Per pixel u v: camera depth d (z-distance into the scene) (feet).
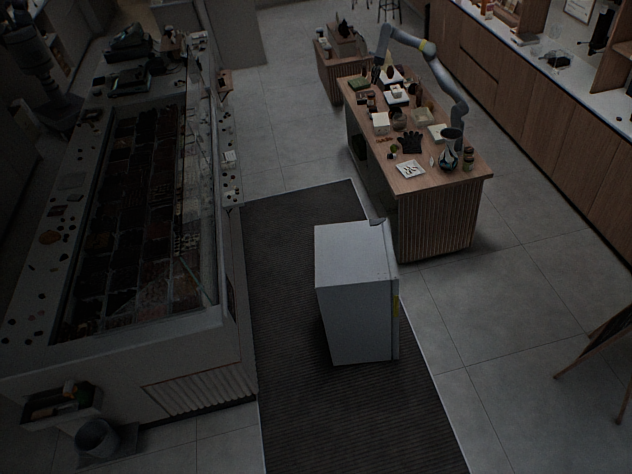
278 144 15.461
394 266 7.447
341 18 23.227
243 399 8.882
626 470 7.607
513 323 9.792
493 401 8.632
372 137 10.486
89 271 8.308
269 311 10.561
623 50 9.511
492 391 8.772
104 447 7.694
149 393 7.799
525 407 8.498
